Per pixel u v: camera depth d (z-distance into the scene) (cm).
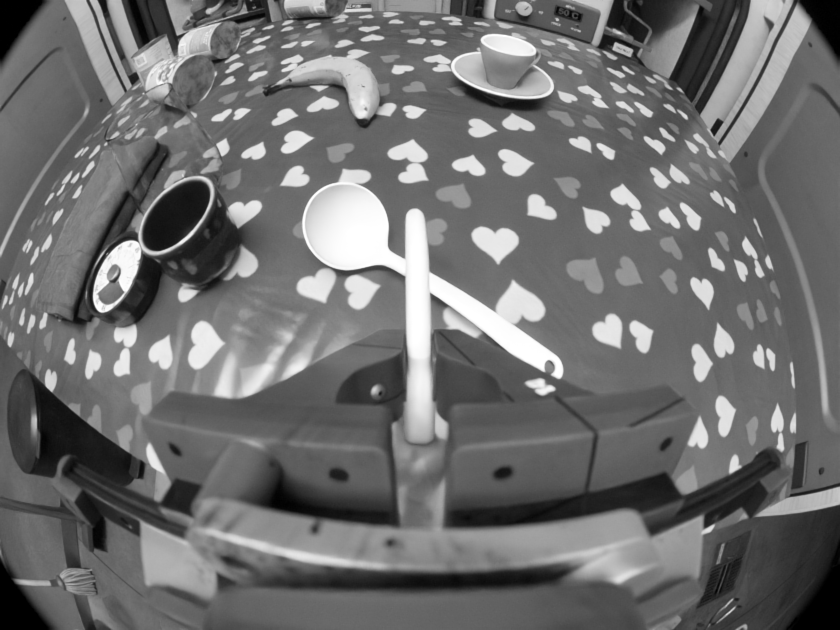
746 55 30.8
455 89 33.2
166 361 20.5
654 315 22.8
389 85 33.3
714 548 65.1
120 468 66.9
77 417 53.5
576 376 20.9
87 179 29.8
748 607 42.8
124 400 19.0
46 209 28.5
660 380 20.8
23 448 29.9
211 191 19.0
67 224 22.5
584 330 22.2
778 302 24.0
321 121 30.4
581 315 22.7
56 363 19.3
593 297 23.2
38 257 24.6
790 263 33.0
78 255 20.0
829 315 22.6
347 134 29.5
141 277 20.1
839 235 18.6
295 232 24.8
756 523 64.9
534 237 25.1
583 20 55.8
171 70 27.7
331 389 7.4
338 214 23.7
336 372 8.3
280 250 24.2
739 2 19.1
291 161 28.0
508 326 20.9
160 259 17.5
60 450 42.3
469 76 32.7
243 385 20.2
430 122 30.3
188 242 17.7
